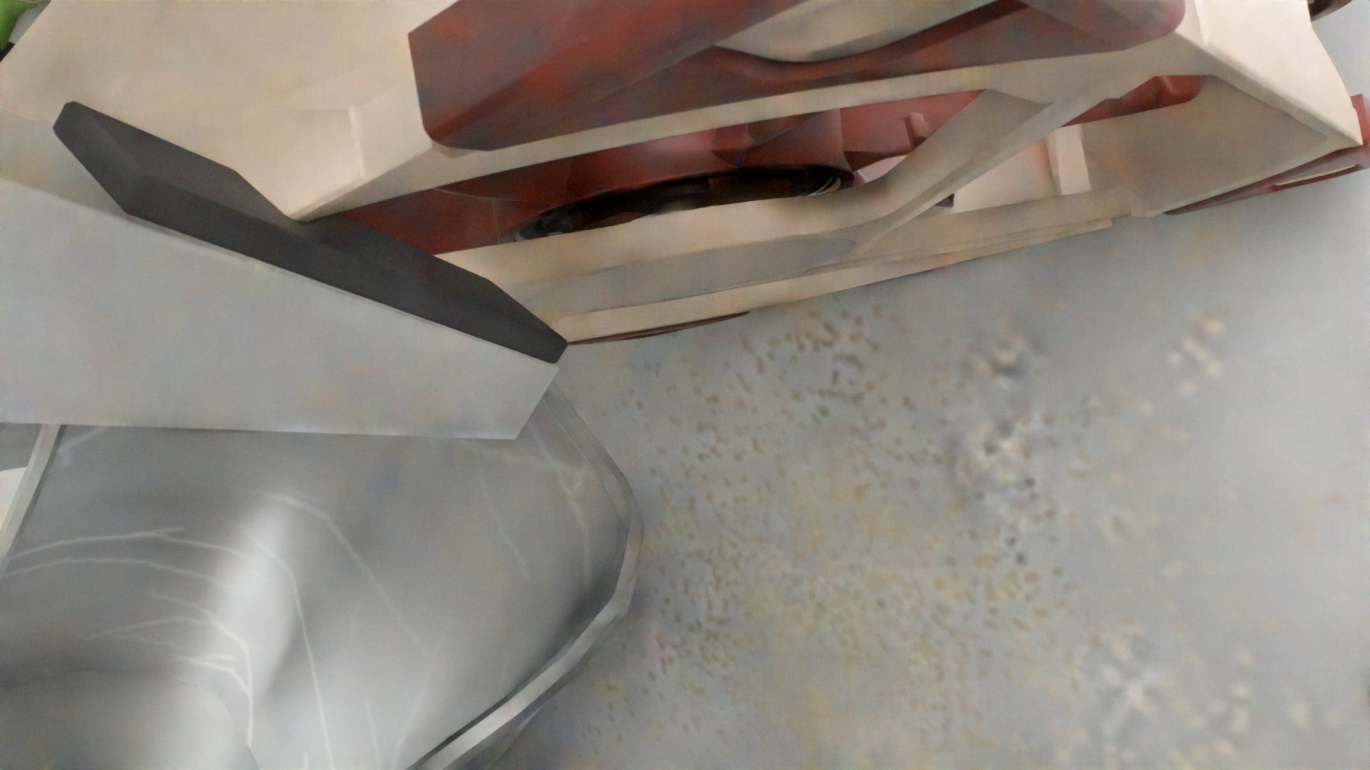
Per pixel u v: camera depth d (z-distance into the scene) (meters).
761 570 0.184
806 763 0.182
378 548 0.267
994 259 0.150
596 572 0.204
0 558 0.255
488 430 0.068
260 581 0.305
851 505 0.170
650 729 0.207
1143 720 0.142
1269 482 0.129
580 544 0.215
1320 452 0.125
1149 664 0.141
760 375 0.180
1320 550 0.126
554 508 0.219
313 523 0.288
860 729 0.173
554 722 0.227
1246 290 0.129
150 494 0.275
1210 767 0.137
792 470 0.178
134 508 0.276
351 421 0.059
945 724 0.162
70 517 0.265
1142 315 0.137
